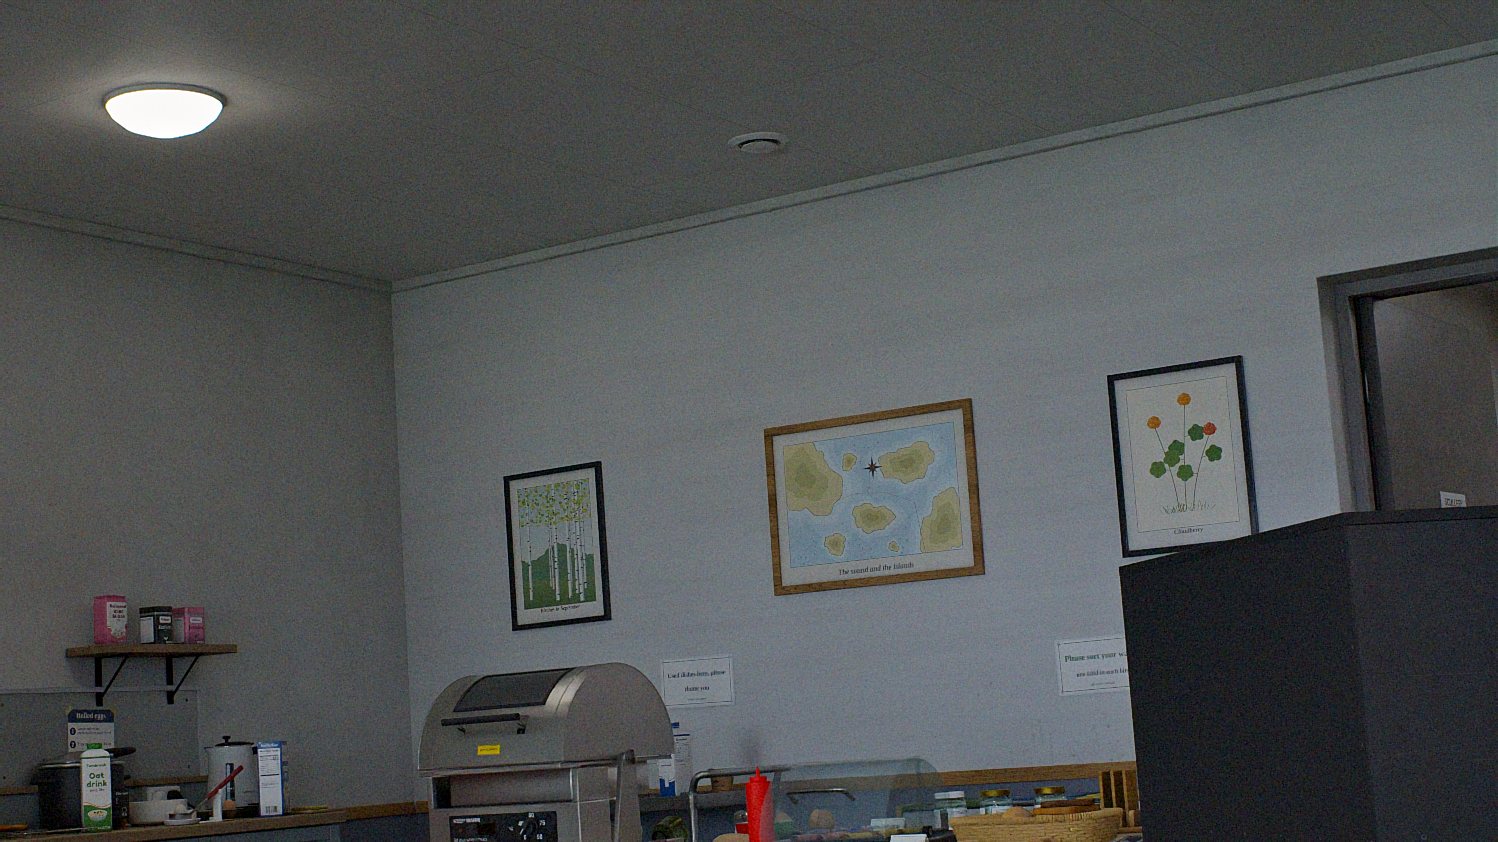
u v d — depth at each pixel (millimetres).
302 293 7417
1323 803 2692
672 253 7151
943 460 6545
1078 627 6279
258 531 7101
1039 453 6389
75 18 4860
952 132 6306
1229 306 6112
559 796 4770
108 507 6591
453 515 7559
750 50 5428
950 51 5546
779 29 5282
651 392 7151
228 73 5321
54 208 6449
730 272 7022
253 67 5289
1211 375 6114
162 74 5292
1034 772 6305
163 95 5370
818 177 6712
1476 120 5783
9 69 5172
